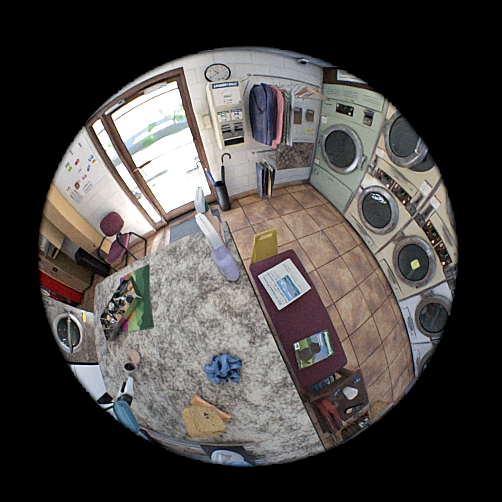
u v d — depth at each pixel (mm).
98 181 755
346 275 1319
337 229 1641
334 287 1277
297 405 240
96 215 1043
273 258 1047
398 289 967
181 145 1088
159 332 405
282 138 981
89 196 782
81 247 984
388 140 426
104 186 864
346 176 1329
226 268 392
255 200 2027
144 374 303
